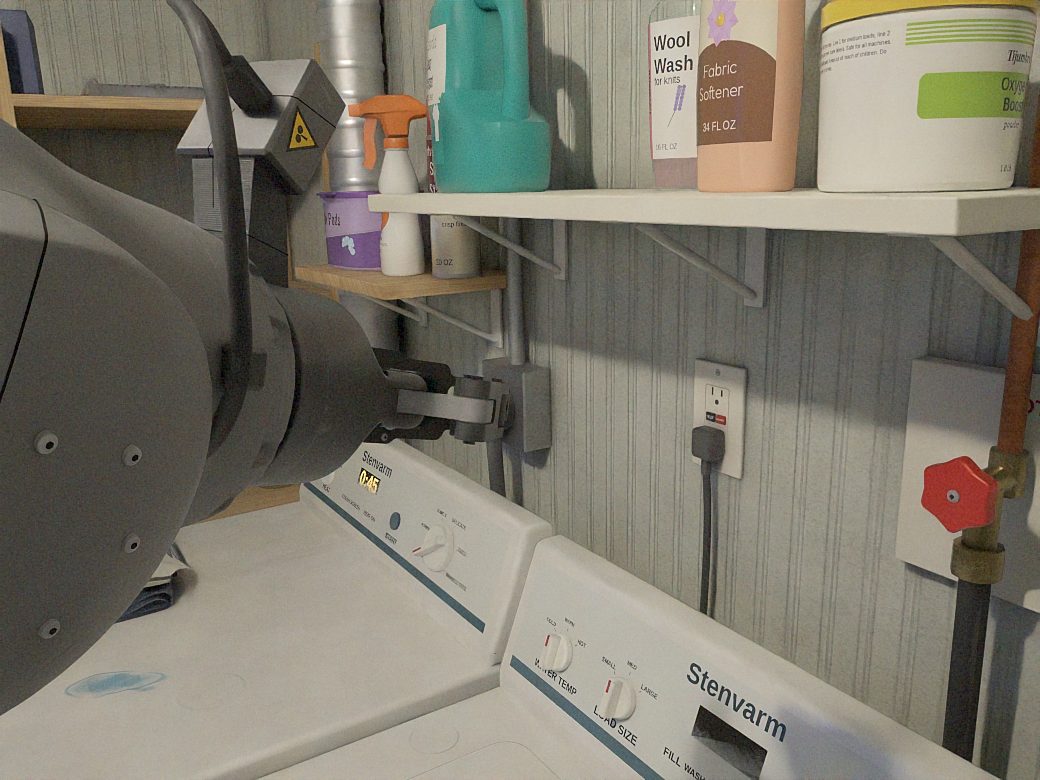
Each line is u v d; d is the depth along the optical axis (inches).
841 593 31.21
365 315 57.04
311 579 49.35
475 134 34.50
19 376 5.14
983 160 18.88
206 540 55.15
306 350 11.23
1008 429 23.49
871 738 24.29
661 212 22.94
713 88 24.50
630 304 38.72
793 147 23.89
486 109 34.80
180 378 6.60
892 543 29.07
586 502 44.06
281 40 71.32
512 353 45.71
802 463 31.81
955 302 25.92
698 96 25.38
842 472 30.36
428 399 13.27
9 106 48.80
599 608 33.89
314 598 47.07
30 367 5.21
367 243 48.32
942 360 26.12
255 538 55.28
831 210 18.48
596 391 41.88
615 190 34.33
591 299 41.10
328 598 47.03
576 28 38.96
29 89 50.58
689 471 37.10
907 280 27.14
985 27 18.07
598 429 42.22
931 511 23.34
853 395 29.48
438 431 14.98
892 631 29.61
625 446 40.61
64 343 5.44
